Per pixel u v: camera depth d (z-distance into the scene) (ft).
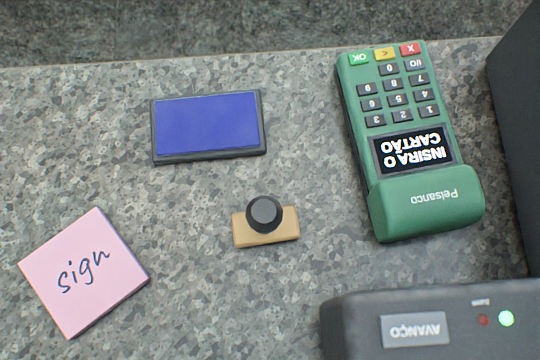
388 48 1.307
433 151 1.229
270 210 1.082
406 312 0.801
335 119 1.380
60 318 1.199
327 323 1.036
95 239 1.254
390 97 1.267
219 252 1.277
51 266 1.235
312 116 1.383
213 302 1.242
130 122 1.380
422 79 1.281
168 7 5.113
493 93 1.363
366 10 5.093
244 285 1.253
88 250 1.246
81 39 5.011
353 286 1.251
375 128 1.252
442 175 1.165
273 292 1.248
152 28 5.044
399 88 1.277
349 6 5.107
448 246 1.279
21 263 1.237
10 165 1.346
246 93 1.360
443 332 0.780
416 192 1.150
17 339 1.218
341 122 1.377
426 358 0.781
